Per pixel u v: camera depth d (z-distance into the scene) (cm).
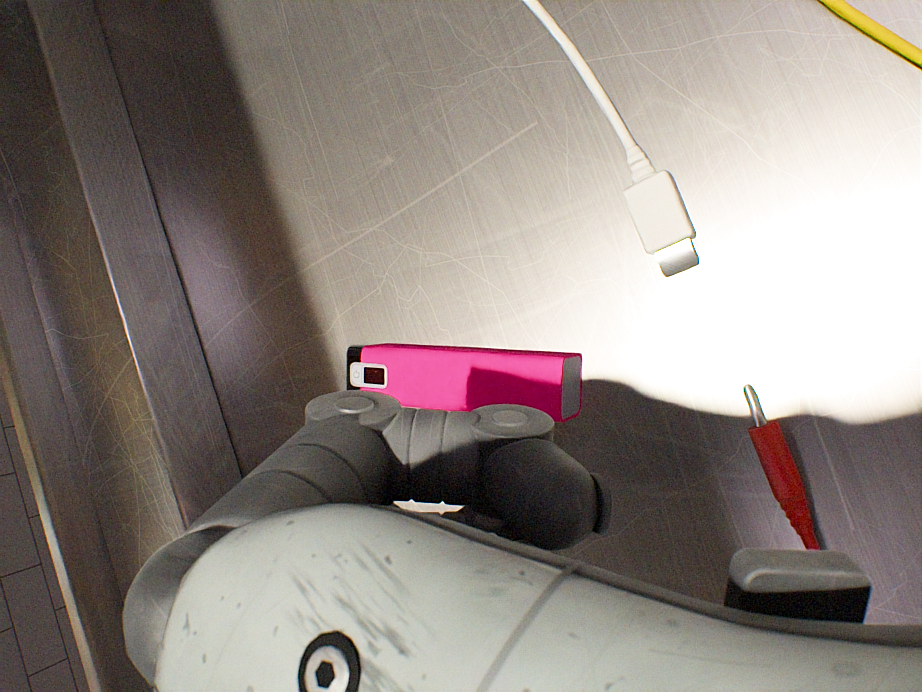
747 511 22.9
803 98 21.3
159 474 30.5
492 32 26.0
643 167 22.9
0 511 138.5
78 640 30.9
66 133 32.2
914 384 20.4
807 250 21.5
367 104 28.9
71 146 32.1
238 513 10.9
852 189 20.8
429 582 7.3
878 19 20.2
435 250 27.8
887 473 20.9
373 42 28.5
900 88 20.1
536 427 15.1
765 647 6.3
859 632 6.4
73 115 32.7
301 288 31.2
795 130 21.5
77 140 32.4
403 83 28.0
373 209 29.1
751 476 22.7
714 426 23.2
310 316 31.0
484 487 14.8
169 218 34.9
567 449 25.7
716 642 6.4
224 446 33.3
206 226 33.7
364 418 15.0
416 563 7.6
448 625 6.9
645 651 6.3
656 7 23.2
